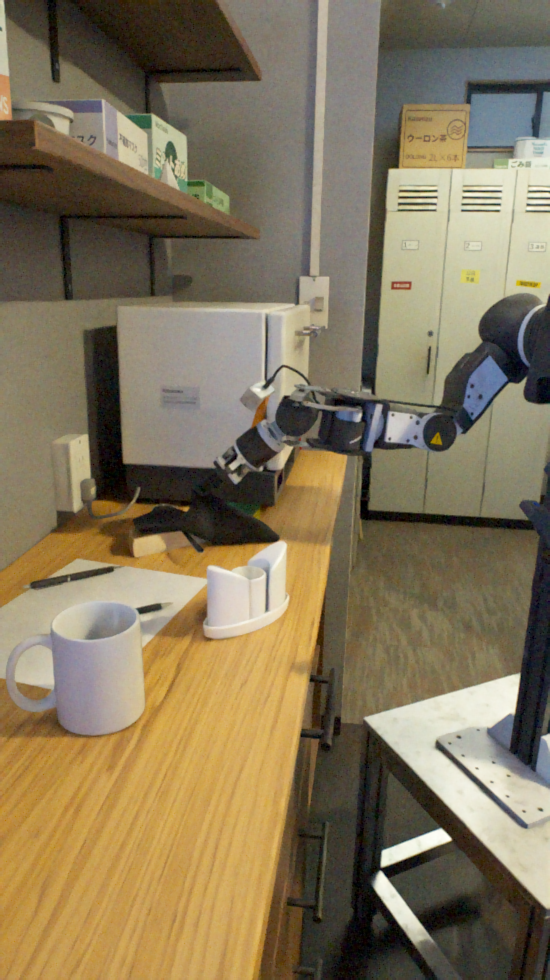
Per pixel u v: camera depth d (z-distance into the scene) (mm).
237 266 1636
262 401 986
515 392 3450
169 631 790
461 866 1513
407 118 3314
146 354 1155
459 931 1358
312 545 1061
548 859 949
